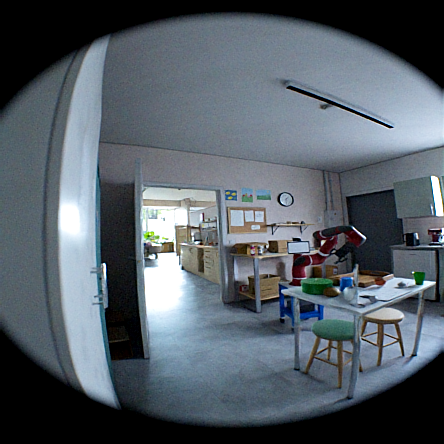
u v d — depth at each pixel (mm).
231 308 2939
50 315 268
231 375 1445
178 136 2639
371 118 2131
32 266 258
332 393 1156
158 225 12984
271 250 3167
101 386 485
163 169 2973
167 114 2107
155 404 1103
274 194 3767
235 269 3228
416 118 2153
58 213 279
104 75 1445
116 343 1921
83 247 540
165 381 1367
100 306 1104
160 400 1150
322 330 1373
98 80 632
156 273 5768
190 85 1663
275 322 2408
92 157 770
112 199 2660
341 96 1832
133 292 2658
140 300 1713
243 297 3317
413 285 1442
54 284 268
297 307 1509
